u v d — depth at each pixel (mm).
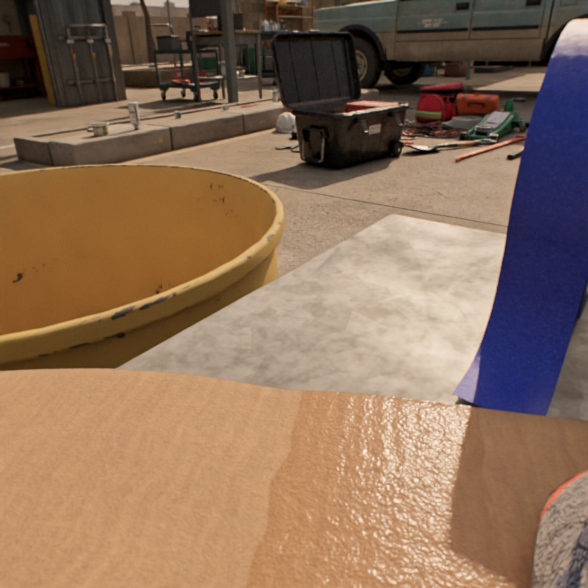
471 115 4584
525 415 131
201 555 98
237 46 11413
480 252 246
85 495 111
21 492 112
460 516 105
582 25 151
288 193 2665
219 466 119
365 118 3076
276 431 130
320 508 107
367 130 3032
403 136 4129
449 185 2725
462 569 94
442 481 113
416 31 6714
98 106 6867
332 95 3492
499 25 6114
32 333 228
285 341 178
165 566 96
